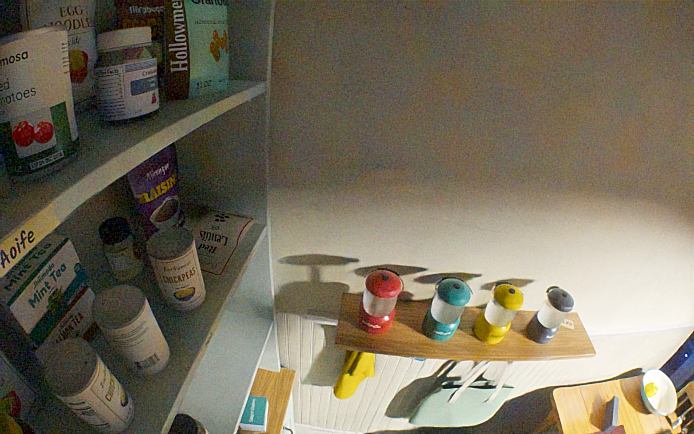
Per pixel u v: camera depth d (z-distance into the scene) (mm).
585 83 470
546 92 497
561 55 454
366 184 646
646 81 429
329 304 841
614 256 660
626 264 669
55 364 211
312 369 1034
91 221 445
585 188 581
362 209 677
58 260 292
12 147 139
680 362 1414
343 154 618
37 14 188
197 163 608
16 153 142
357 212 682
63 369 210
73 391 195
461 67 504
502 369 881
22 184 151
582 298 747
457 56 495
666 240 609
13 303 208
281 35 509
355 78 539
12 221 116
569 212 617
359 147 607
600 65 443
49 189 150
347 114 576
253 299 797
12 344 253
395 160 612
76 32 252
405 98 548
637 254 647
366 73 532
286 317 893
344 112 575
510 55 476
